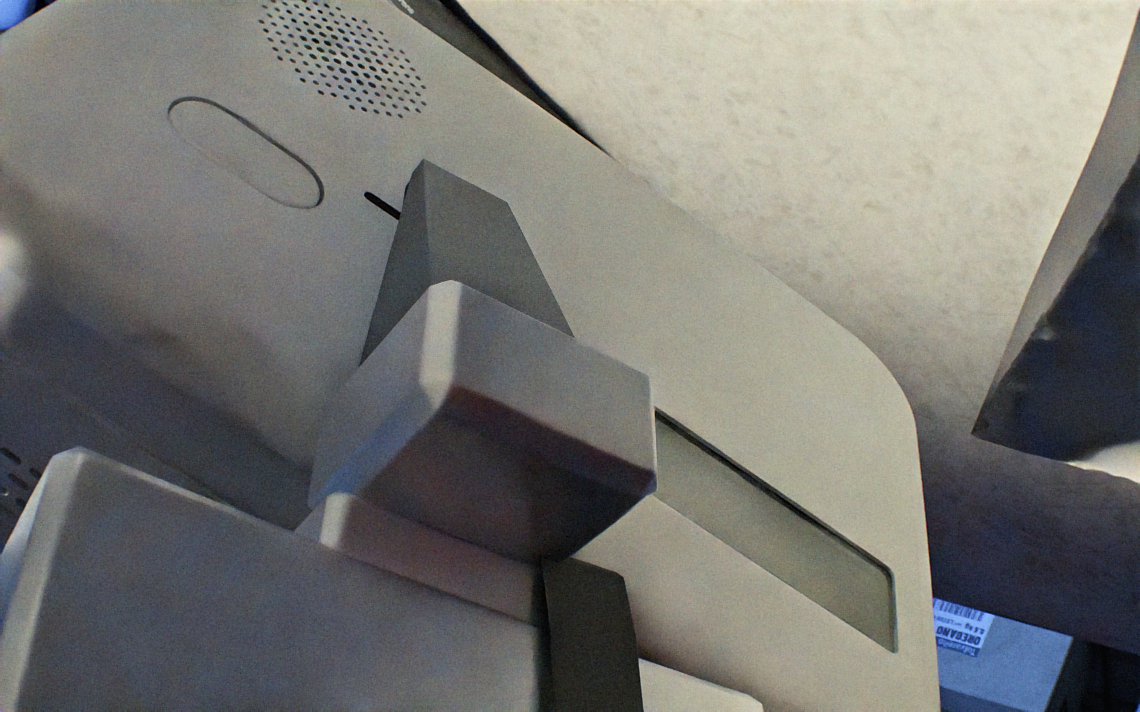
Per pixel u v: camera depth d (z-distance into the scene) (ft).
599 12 0.833
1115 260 0.248
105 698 0.213
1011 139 0.727
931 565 1.225
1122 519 0.980
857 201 0.852
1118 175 0.241
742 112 0.841
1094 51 0.638
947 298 0.883
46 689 0.207
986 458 1.020
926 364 0.961
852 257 0.905
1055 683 4.191
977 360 0.921
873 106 0.770
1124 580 1.053
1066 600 1.137
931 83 0.727
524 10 0.871
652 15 0.808
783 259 0.952
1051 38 0.648
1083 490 0.979
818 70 0.770
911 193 0.816
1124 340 0.270
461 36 0.904
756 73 0.802
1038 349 0.285
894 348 0.967
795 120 0.819
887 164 0.806
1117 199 0.233
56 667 0.210
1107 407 0.296
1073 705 4.550
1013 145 0.730
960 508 1.107
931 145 0.769
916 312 0.916
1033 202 0.759
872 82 0.753
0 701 0.202
